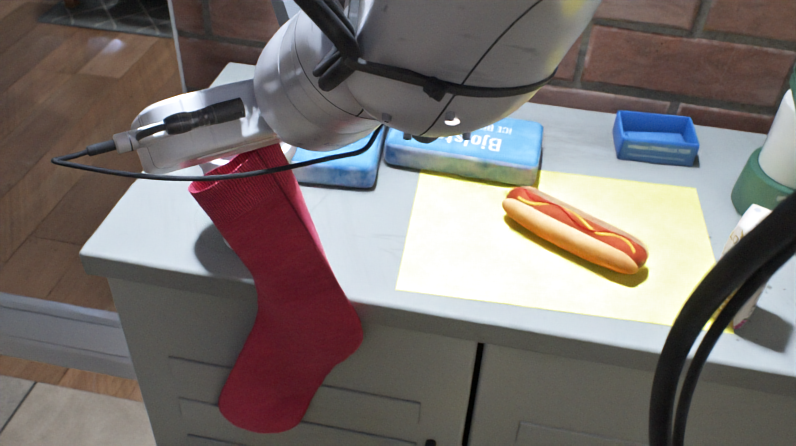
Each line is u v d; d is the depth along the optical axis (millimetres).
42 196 2067
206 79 1024
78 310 1746
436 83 236
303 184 784
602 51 893
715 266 152
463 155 782
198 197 559
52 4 2998
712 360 625
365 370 738
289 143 452
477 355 1132
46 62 2638
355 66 234
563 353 652
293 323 670
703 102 912
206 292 691
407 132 279
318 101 347
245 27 964
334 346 687
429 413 762
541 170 822
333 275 626
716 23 847
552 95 942
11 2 2995
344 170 764
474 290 673
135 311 749
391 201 768
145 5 3015
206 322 738
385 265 694
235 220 578
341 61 238
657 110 928
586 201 781
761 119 910
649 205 780
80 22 2875
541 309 660
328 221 739
